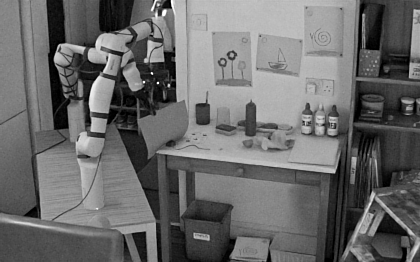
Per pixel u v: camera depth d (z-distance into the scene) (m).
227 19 3.407
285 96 3.447
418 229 2.341
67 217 2.729
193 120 3.592
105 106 2.692
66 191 2.968
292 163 3.025
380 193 2.617
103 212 2.775
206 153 3.148
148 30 2.863
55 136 3.635
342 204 3.267
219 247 3.517
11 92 3.751
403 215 2.449
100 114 2.686
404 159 3.339
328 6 3.224
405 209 2.495
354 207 3.227
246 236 3.773
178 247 3.721
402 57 3.109
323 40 3.288
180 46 3.517
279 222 3.699
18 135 3.866
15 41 3.735
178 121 3.238
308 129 3.353
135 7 5.390
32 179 4.064
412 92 3.215
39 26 3.845
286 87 3.430
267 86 3.460
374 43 3.188
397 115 3.175
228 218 3.608
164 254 3.420
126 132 5.488
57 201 2.870
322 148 3.171
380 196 2.608
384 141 3.342
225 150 3.182
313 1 3.240
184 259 3.598
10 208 3.842
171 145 3.214
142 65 5.178
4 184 3.762
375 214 2.645
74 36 5.393
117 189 2.990
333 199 3.462
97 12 5.510
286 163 3.026
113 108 5.753
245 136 3.358
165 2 5.278
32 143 4.050
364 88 3.286
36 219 1.370
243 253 3.565
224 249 3.614
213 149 3.195
